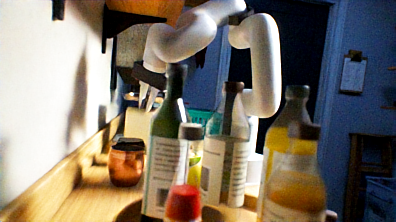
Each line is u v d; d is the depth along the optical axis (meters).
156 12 0.947
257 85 0.735
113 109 1.459
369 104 2.583
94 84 0.910
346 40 2.477
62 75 0.574
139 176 0.725
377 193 2.177
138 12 0.971
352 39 2.486
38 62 0.447
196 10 0.757
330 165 2.586
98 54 0.937
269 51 0.721
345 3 2.424
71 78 0.641
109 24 0.982
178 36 0.698
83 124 0.801
